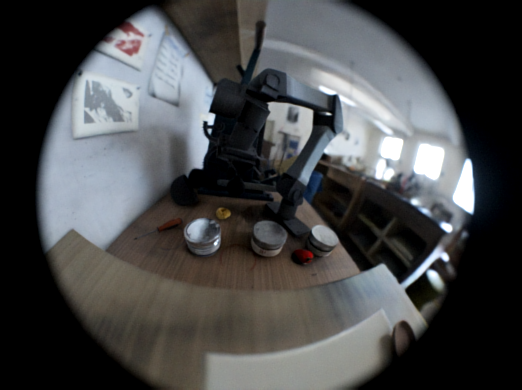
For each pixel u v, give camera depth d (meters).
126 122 0.185
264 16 0.387
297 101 0.224
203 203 0.428
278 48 1.540
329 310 0.080
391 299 0.066
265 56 2.126
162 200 0.394
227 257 0.241
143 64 0.139
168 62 0.221
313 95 0.222
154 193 0.386
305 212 0.473
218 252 0.249
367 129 4.707
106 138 0.142
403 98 1.250
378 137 4.335
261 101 0.197
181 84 0.360
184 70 0.331
